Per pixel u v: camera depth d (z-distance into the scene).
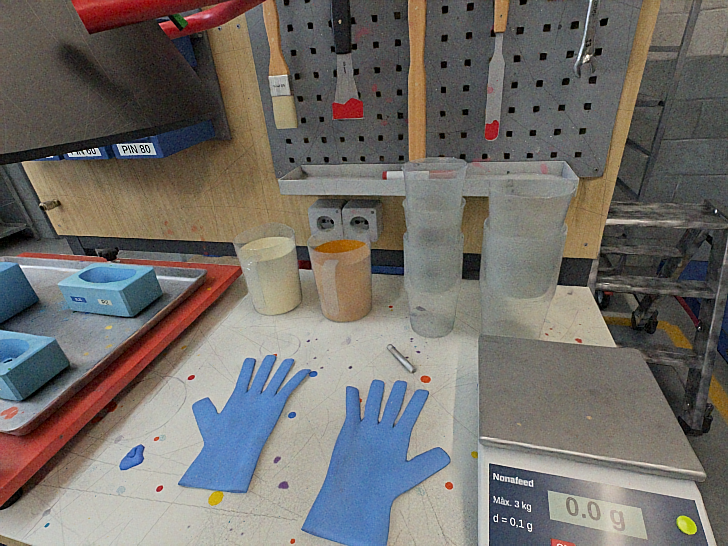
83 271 0.734
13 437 0.478
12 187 3.542
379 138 0.742
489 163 0.689
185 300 0.735
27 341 0.560
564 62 0.592
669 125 2.079
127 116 0.214
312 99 0.717
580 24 0.565
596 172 0.655
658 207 1.429
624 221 1.360
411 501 0.420
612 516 0.348
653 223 1.333
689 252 1.510
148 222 1.001
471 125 0.669
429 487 0.432
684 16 1.854
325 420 0.524
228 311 0.780
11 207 3.745
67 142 0.192
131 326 0.669
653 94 2.031
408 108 0.630
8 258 0.933
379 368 0.603
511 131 0.677
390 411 0.521
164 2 0.200
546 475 0.378
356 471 0.453
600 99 0.603
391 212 0.812
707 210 1.372
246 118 0.792
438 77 0.646
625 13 0.546
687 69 1.946
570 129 0.634
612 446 0.378
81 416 0.503
